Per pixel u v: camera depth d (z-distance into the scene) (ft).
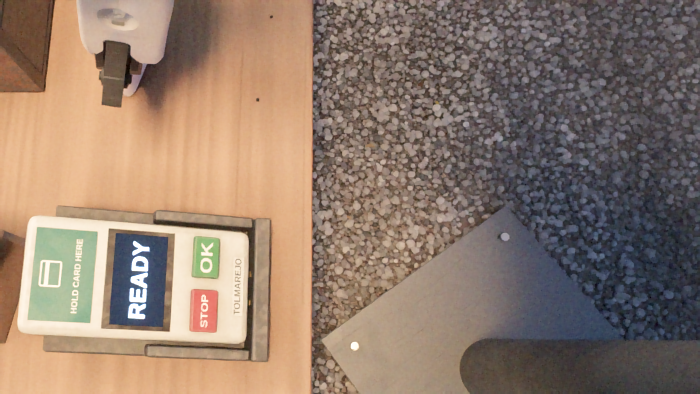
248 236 1.483
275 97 1.588
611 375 2.282
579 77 4.491
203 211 1.548
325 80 4.739
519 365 3.140
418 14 4.770
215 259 1.378
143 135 1.616
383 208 4.464
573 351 2.689
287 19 1.632
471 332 4.159
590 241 4.227
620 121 4.373
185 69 1.641
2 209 1.625
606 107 4.403
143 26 0.993
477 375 3.751
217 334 1.363
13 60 1.485
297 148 1.550
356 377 4.198
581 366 2.527
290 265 1.488
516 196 4.364
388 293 4.290
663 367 2.013
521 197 4.347
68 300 1.309
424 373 4.143
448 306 4.216
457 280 4.245
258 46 1.626
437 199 4.428
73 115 1.657
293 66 1.600
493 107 4.520
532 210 4.331
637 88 4.399
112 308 1.323
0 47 1.417
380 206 4.479
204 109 1.608
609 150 4.346
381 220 4.447
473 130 4.513
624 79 4.426
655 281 4.112
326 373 4.272
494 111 4.509
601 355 2.437
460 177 4.437
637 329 4.063
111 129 1.632
